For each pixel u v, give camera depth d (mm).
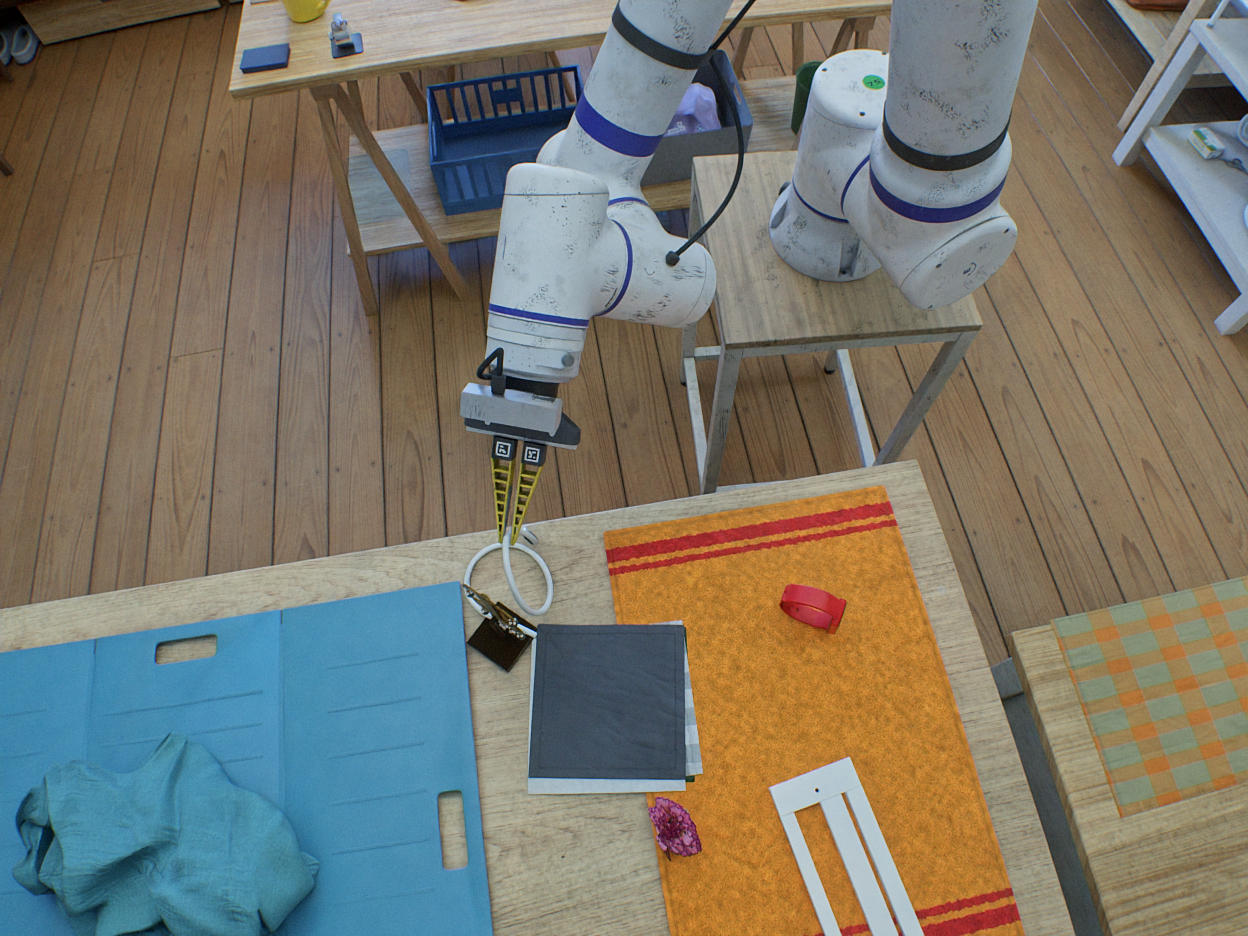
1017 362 1934
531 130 2025
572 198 675
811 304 1143
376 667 861
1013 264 2073
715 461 1475
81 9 2523
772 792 796
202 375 1957
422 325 2010
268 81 1323
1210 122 2336
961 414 1870
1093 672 853
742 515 941
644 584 906
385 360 1964
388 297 2053
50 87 2513
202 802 734
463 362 1957
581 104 773
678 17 670
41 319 2054
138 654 868
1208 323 1984
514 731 839
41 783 757
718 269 1174
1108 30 2541
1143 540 1719
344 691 849
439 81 2437
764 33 2519
